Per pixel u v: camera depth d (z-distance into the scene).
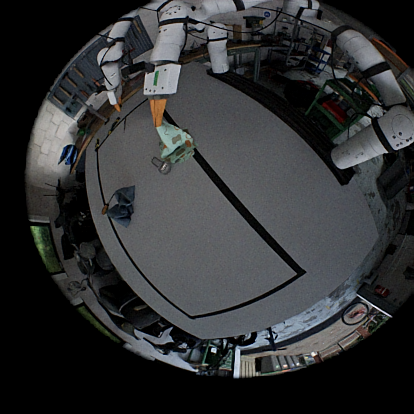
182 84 0.508
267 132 0.417
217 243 0.350
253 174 0.389
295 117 0.385
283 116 0.401
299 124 0.378
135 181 0.398
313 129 0.374
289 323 0.804
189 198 0.380
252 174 0.389
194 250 0.346
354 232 0.329
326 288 0.281
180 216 0.369
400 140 0.080
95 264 0.444
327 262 0.314
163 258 0.338
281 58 1.651
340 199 0.361
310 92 1.169
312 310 0.852
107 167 0.422
